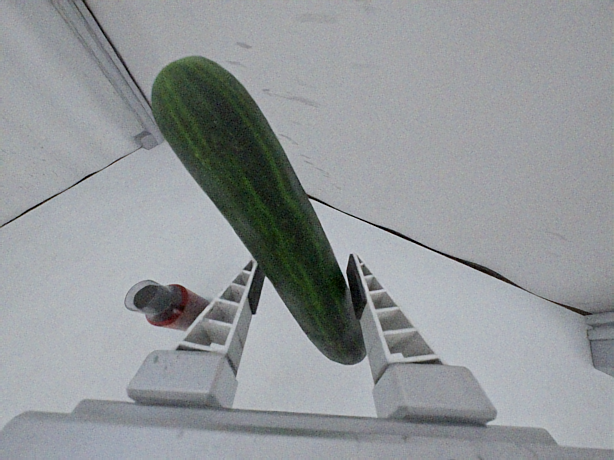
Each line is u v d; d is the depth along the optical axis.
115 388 0.267
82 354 0.292
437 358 0.061
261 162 0.056
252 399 0.255
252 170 0.055
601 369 0.253
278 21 0.239
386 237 0.385
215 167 0.053
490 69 0.176
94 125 0.500
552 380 0.254
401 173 0.291
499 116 0.194
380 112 0.245
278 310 0.316
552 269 0.275
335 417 0.051
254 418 0.051
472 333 0.287
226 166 0.053
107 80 0.486
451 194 0.276
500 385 0.253
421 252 0.364
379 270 0.347
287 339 0.292
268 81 0.305
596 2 0.130
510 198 0.239
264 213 0.062
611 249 0.222
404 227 0.373
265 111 0.350
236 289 0.087
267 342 0.291
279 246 0.069
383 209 0.363
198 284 0.346
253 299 0.085
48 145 0.455
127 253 0.388
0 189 0.423
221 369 0.056
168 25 0.331
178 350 0.064
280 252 0.070
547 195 0.218
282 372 0.270
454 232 0.317
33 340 0.305
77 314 0.325
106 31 0.419
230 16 0.261
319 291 0.082
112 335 0.305
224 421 0.050
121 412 0.051
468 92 0.193
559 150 0.187
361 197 0.368
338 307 0.092
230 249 0.384
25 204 0.462
